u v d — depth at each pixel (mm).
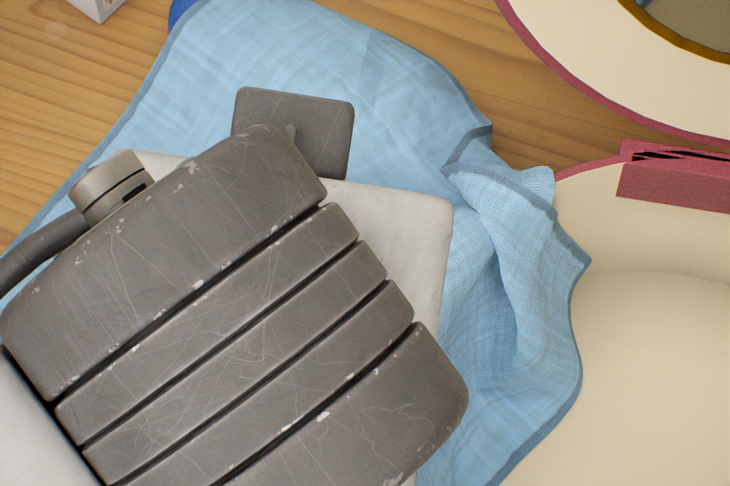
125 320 266
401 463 271
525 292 659
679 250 728
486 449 708
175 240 265
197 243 266
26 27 838
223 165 272
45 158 799
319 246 278
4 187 792
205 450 267
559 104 806
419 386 279
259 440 266
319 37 780
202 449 267
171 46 794
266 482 266
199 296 267
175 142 797
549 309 696
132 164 295
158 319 269
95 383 271
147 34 834
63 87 819
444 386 285
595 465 706
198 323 265
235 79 780
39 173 795
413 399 276
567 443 711
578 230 703
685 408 717
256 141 281
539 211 650
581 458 707
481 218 641
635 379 725
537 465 706
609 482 702
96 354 269
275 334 267
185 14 792
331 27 785
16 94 818
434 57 822
